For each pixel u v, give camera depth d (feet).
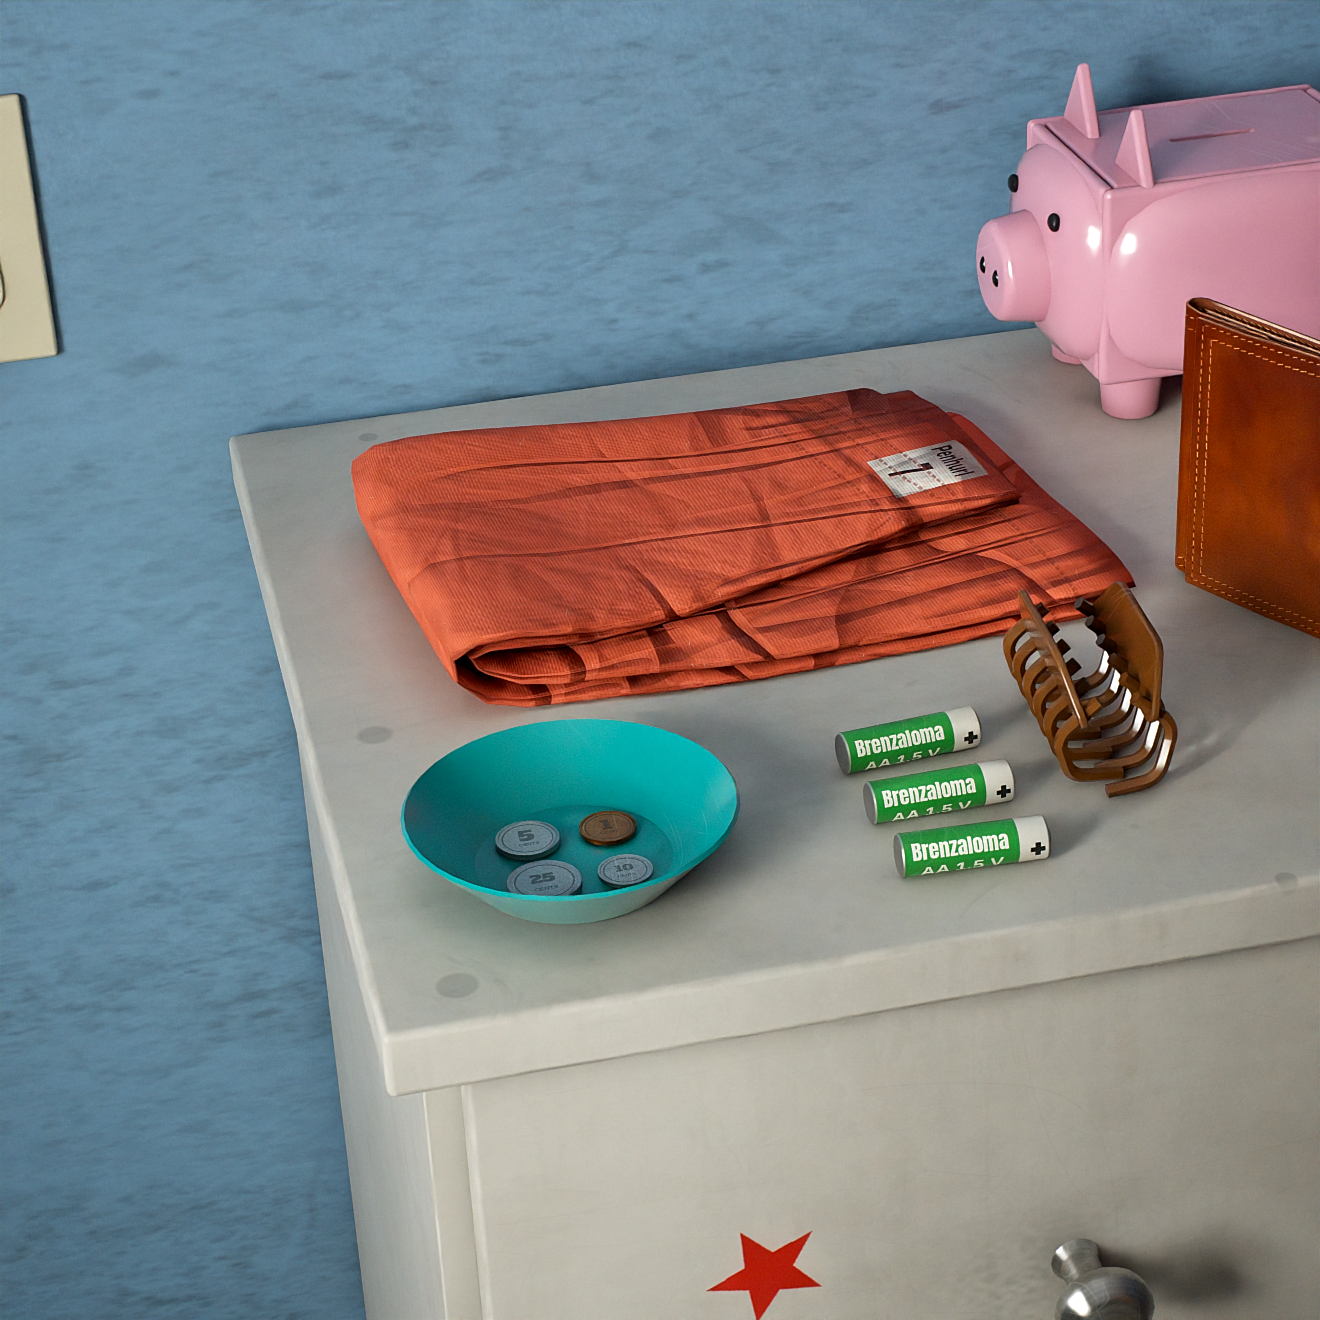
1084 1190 3.416
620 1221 3.288
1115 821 3.332
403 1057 3.063
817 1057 3.243
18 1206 4.885
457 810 3.330
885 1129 3.310
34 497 4.323
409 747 3.537
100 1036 4.769
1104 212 4.039
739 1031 3.142
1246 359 3.590
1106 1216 3.441
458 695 3.637
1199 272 4.062
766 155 4.327
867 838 3.325
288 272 4.250
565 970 3.134
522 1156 3.217
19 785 4.532
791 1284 3.377
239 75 4.104
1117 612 3.470
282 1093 4.897
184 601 4.451
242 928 4.735
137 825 4.608
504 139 4.229
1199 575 3.777
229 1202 4.975
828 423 4.097
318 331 4.301
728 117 4.288
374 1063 3.920
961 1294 3.448
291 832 4.674
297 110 4.144
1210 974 3.310
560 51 4.188
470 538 3.796
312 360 4.319
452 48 4.152
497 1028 3.072
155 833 4.621
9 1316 4.983
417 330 4.334
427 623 3.634
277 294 4.262
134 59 4.062
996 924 3.171
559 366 4.409
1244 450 3.643
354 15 4.101
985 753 3.468
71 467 4.314
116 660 4.471
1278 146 4.142
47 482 4.316
